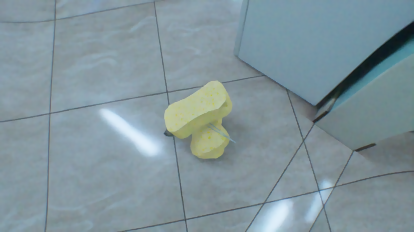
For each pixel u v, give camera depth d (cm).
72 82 79.9
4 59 83.0
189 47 84.2
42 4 91.5
